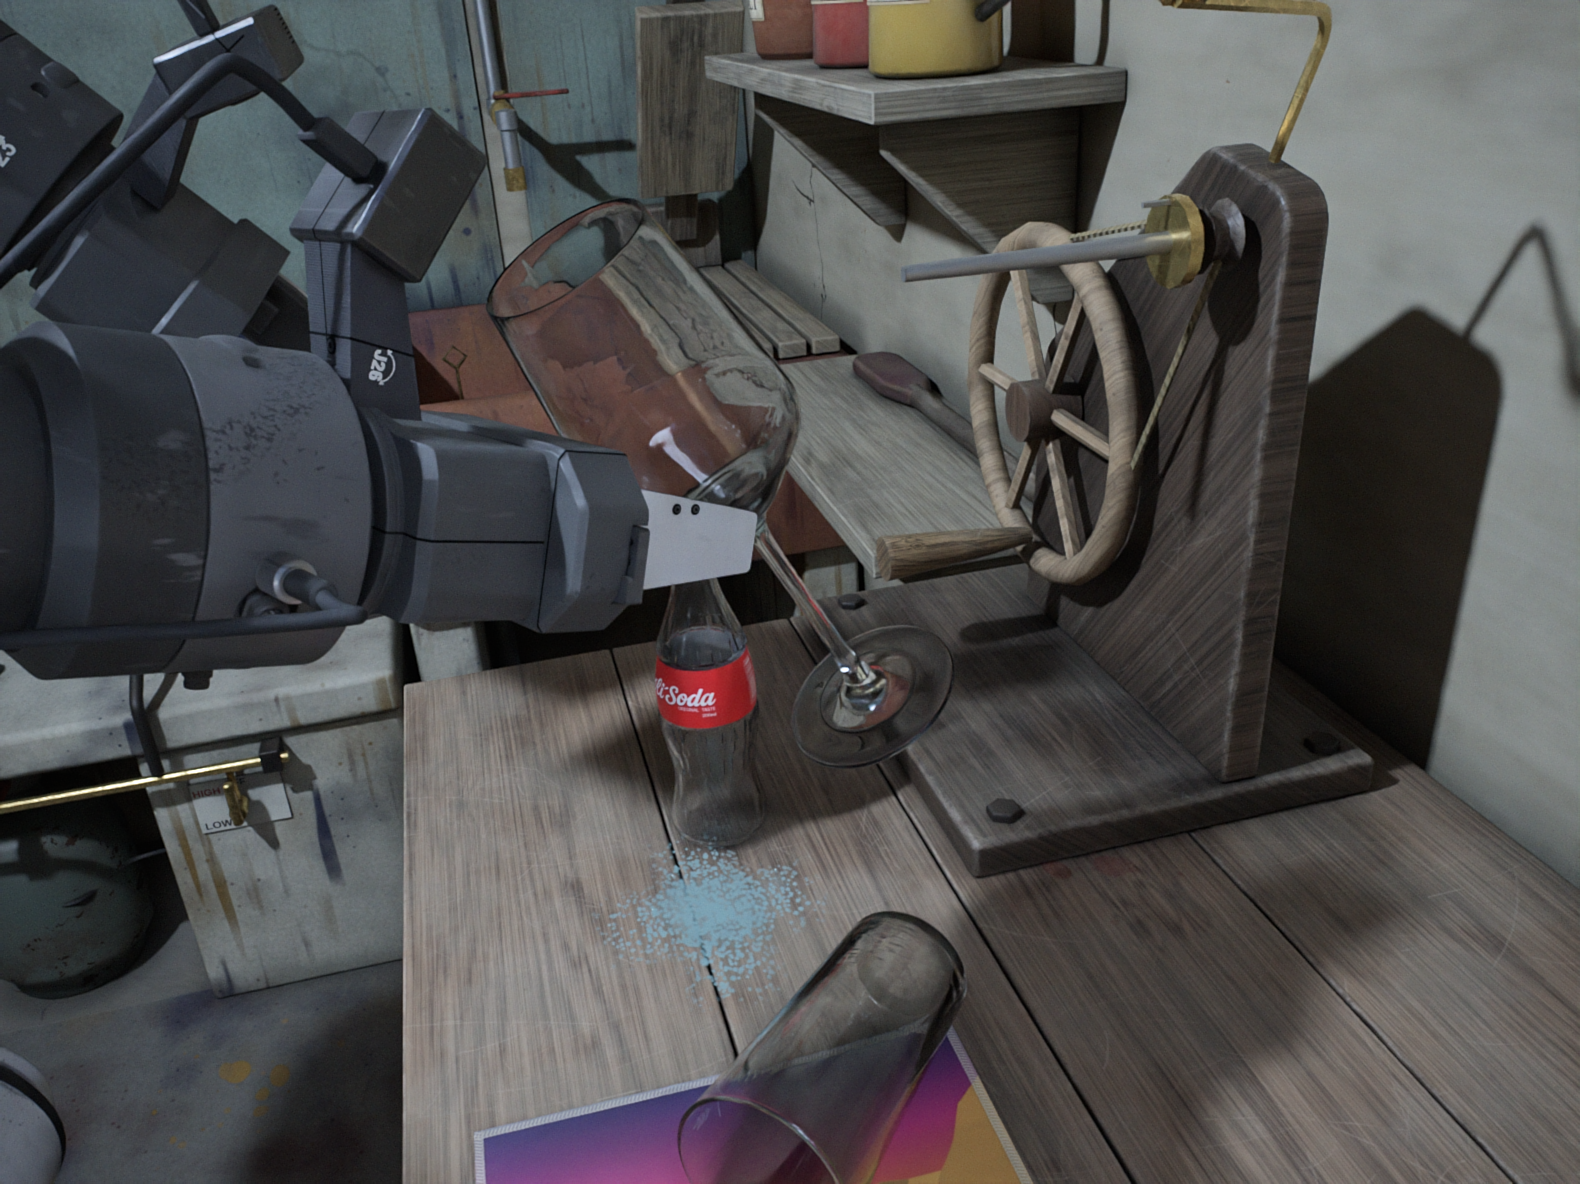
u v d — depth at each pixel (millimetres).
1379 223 691
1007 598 884
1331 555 778
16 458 287
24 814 1713
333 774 1670
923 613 872
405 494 353
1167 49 858
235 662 338
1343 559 768
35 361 298
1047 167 995
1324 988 570
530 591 375
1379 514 730
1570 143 567
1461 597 678
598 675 868
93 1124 1582
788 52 1208
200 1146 1541
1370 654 758
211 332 487
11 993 1807
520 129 1934
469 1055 566
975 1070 541
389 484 351
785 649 885
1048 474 817
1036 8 1028
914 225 1377
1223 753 666
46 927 1713
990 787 685
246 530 312
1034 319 764
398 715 1661
